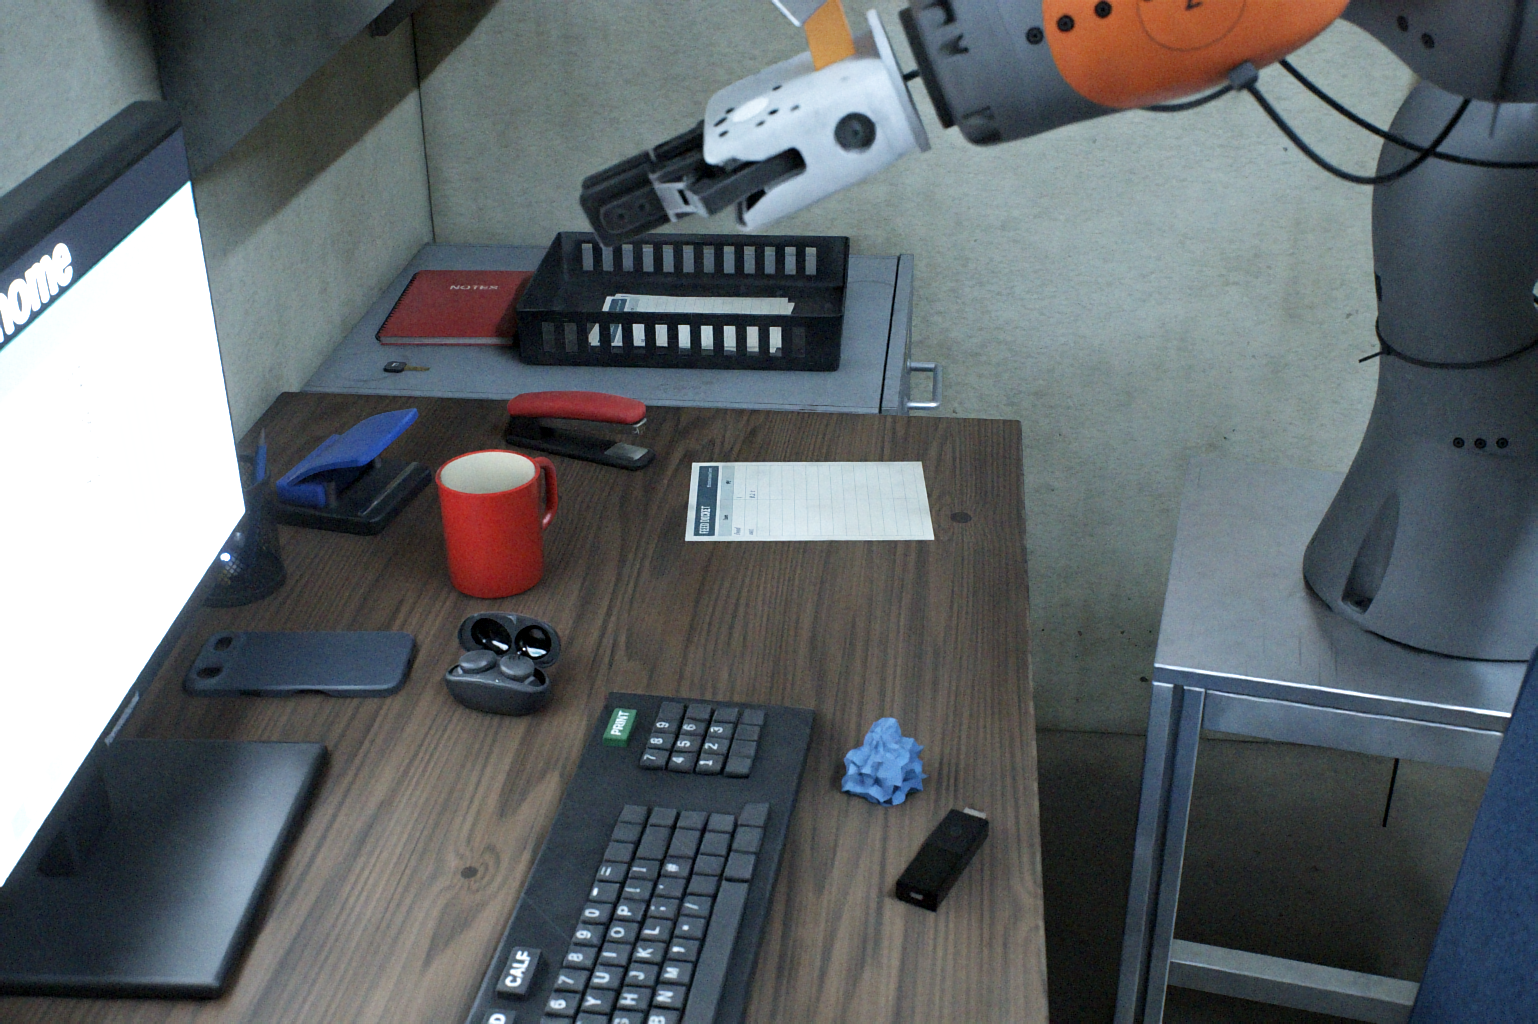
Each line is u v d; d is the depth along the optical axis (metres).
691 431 1.670
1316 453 2.263
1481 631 1.331
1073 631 2.426
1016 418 2.288
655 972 0.986
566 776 1.185
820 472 1.588
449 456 1.627
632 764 1.169
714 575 1.425
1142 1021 1.499
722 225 2.211
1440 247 1.243
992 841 1.119
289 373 1.791
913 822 1.137
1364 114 2.058
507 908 1.067
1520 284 1.249
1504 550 1.317
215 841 1.104
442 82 2.166
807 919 1.055
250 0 1.438
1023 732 1.226
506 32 2.128
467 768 1.194
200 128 1.494
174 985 0.994
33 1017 0.988
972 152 2.131
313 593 1.406
